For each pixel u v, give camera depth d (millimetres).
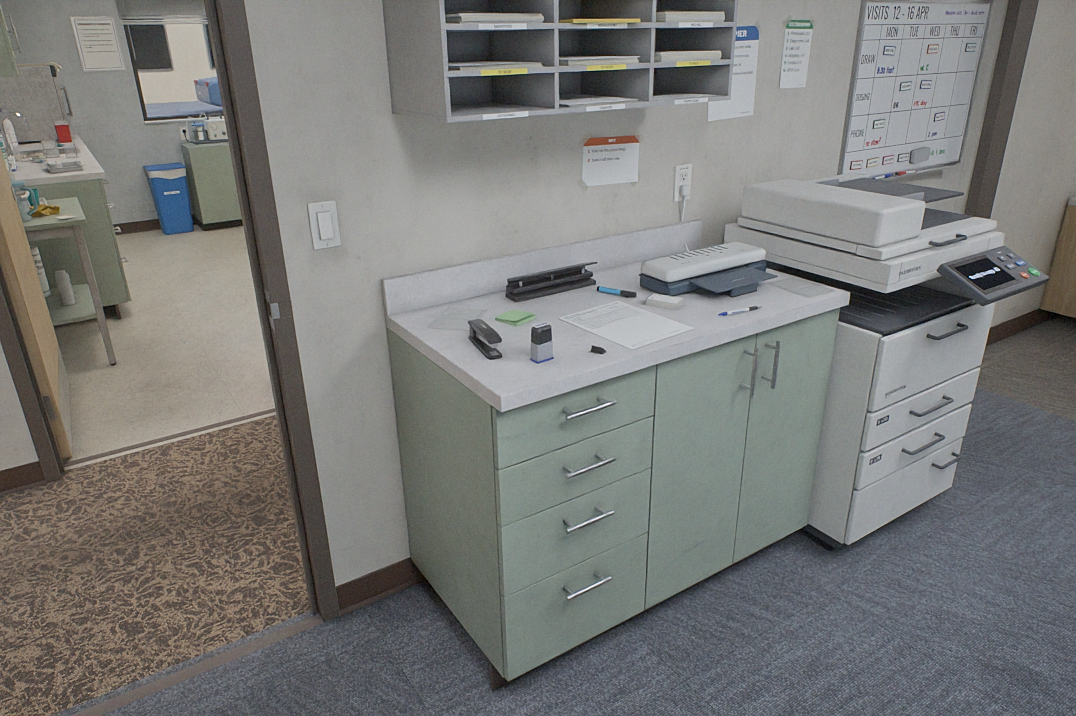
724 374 1928
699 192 2489
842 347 2171
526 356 1700
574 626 1920
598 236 2311
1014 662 2004
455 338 1812
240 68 1602
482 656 2058
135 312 4797
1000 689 1923
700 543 2113
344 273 1893
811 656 2036
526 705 1904
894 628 2126
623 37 1900
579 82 2087
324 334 1916
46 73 5692
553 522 1752
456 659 2050
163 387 3729
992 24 3096
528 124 2048
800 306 1979
